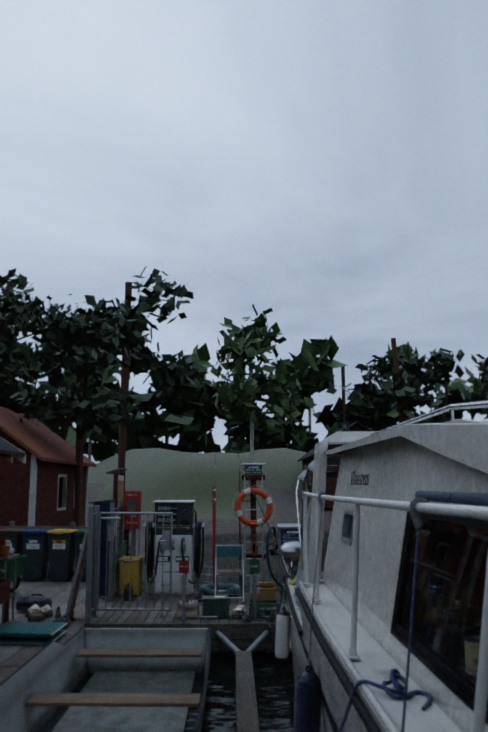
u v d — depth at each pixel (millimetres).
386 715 1800
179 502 10115
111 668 7292
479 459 1803
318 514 3816
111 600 9447
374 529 3172
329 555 4342
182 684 6807
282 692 6621
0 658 6290
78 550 11347
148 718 5792
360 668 2382
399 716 1858
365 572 3191
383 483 3162
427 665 2044
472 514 1334
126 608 8427
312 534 4857
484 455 1770
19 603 8541
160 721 5720
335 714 2827
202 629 7399
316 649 3452
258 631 7977
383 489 3139
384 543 2923
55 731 5443
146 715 5869
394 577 2651
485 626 1250
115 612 8656
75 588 8230
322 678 3252
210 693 6598
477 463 1817
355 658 2476
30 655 6427
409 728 1759
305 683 3351
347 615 3389
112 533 9617
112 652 6842
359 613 3197
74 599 8305
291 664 7669
